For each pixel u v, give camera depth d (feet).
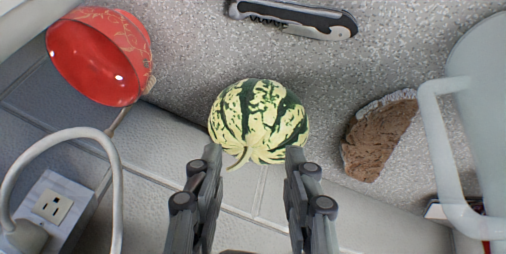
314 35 0.846
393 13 0.772
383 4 0.762
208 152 0.610
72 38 1.028
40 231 0.703
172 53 1.110
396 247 1.325
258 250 1.111
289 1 0.826
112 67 1.146
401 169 1.244
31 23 0.212
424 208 1.427
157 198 1.112
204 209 0.471
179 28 1.013
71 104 1.243
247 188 1.282
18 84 1.220
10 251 0.685
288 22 0.837
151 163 1.202
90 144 1.162
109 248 0.934
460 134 1.006
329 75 0.986
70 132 0.610
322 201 0.442
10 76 1.213
